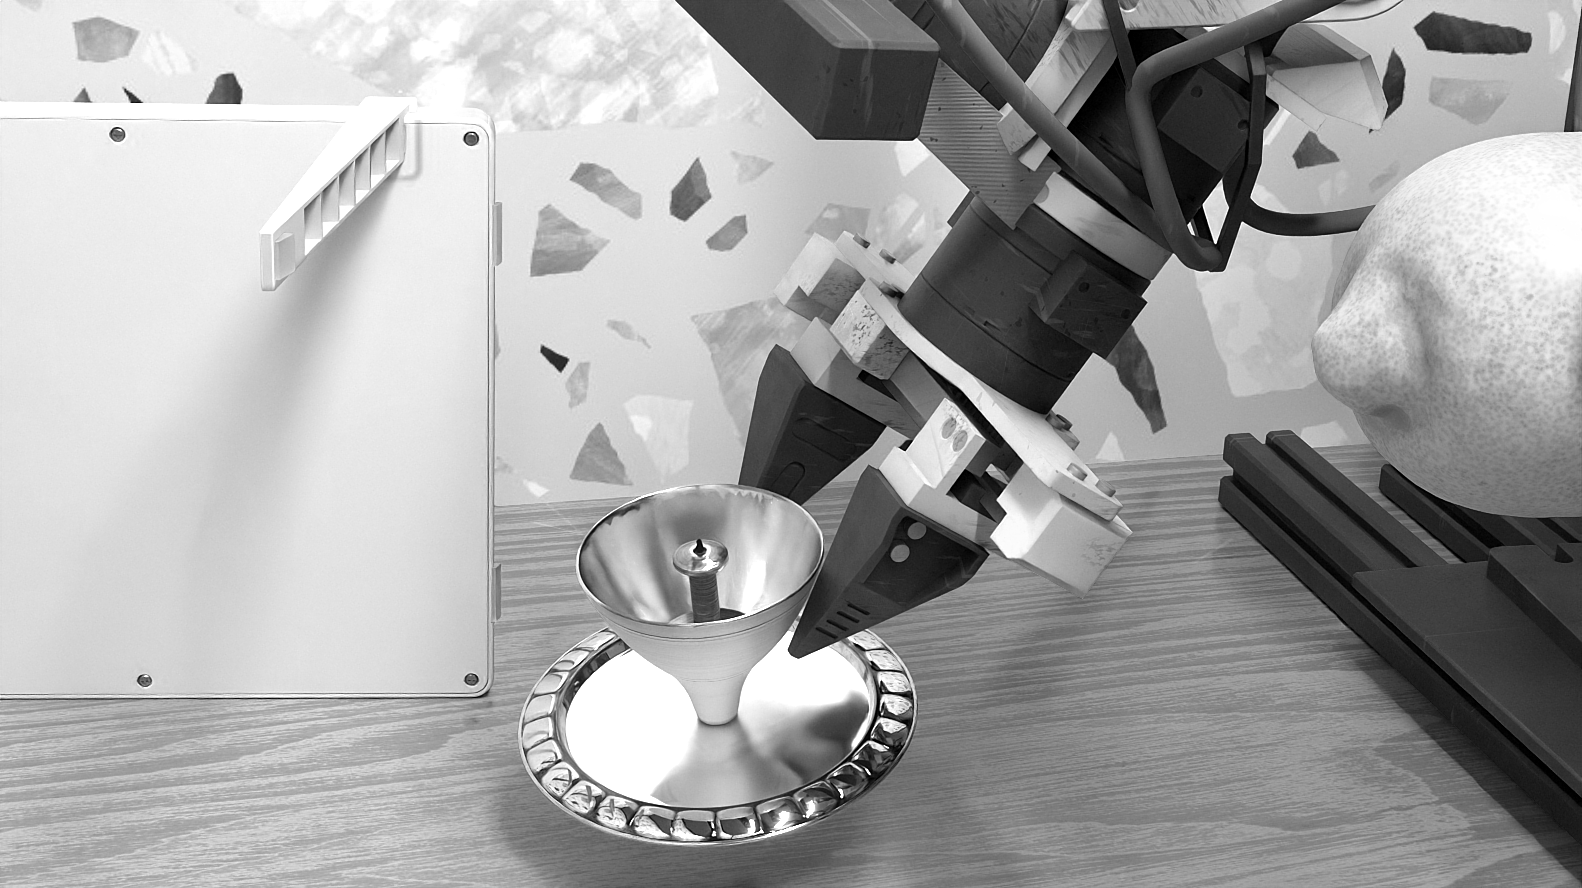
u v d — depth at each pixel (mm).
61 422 870
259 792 855
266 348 867
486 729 900
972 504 761
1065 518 733
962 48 714
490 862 822
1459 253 482
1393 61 1106
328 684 912
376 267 860
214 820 838
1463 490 496
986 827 854
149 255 852
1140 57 756
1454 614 927
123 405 870
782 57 671
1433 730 926
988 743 905
